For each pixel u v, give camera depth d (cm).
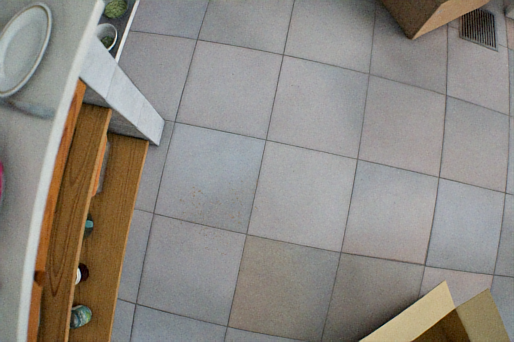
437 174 131.5
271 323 124.0
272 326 123.9
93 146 86.9
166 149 132.6
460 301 124.5
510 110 135.4
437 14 119.9
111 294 116.5
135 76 136.7
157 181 131.0
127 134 121.6
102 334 114.4
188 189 130.7
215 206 129.9
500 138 133.6
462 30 140.2
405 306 124.6
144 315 124.2
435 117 134.6
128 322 123.7
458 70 137.6
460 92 136.2
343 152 132.6
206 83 136.2
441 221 129.0
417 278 126.1
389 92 135.9
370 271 126.6
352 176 131.4
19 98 54.5
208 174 131.4
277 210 129.7
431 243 127.8
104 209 120.6
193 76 136.6
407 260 127.0
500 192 130.5
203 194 130.4
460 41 139.6
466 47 139.2
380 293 125.4
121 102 91.2
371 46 138.6
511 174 131.5
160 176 131.3
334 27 139.7
